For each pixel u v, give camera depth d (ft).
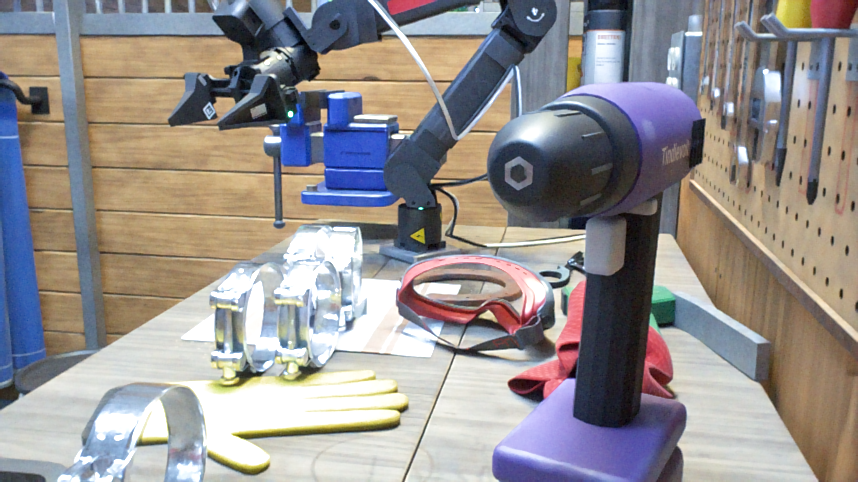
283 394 1.972
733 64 2.409
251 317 2.620
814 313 1.550
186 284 7.888
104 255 7.985
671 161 1.141
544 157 0.897
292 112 2.981
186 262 7.833
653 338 2.029
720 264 2.969
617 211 1.128
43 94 7.444
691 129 1.269
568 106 1.029
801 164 1.727
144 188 7.737
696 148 1.298
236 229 7.650
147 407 1.247
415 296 2.604
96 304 7.880
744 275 2.570
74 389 2.044
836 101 1.520
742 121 2.203
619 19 4.070
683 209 3.964
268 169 7.452
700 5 3.283
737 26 1.679
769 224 1.972
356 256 2.753
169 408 1.455
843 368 1.640
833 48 1.411
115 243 7.927
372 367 2.213
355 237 2.704
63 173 7.610
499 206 7.129
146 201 7.765
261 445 1.754
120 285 8.029
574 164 0.914
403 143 3.301
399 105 7.091
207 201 7.645
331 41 3.176
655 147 1.089
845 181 1.450
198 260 7.804
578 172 0.918
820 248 1.572
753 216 2.144
